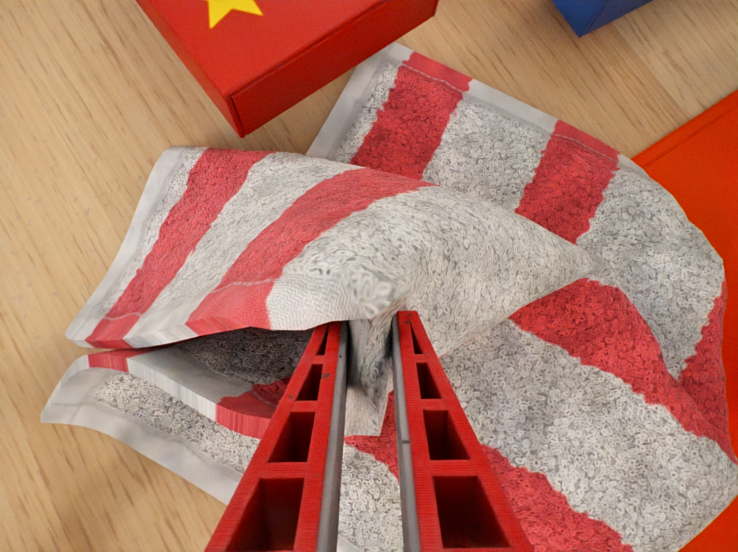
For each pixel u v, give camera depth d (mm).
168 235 173
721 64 233
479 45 227
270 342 140
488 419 168
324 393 74
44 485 179
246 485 58
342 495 179
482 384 170
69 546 176
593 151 209
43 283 193
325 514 55
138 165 205
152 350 140
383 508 178
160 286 151
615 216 196
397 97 213
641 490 157
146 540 177
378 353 88
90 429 184
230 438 181
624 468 159
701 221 214
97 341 150
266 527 62
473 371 171
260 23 161
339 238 98
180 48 168
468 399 169
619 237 194
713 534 188
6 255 195
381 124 211
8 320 190
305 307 89
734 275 210
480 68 224
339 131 209
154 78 213
